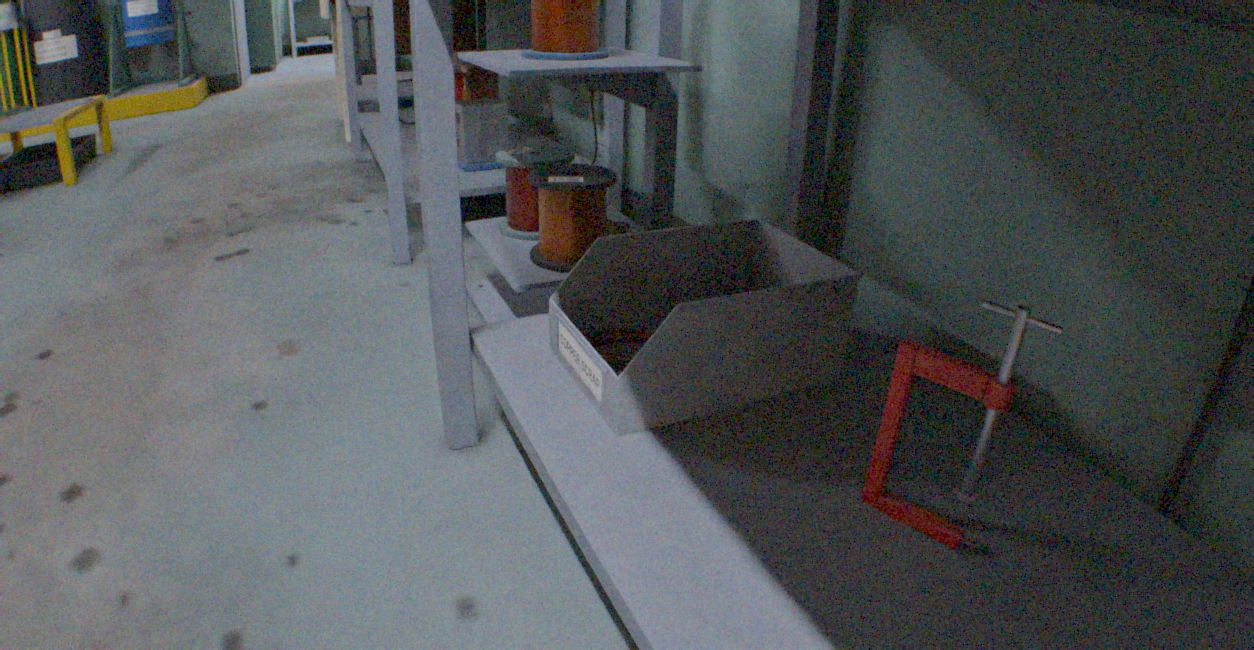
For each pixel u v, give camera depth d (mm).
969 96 843
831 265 871
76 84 4029
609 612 769
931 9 867
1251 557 554
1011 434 779
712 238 985
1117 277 692
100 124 3033
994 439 770
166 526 841
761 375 828
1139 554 582
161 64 4768
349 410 1122
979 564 591
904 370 600
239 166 2672
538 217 1394
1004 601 547
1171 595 528
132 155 2994
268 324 1394
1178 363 632
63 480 898
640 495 688
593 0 1170
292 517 883
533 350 950
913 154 958
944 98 883
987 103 819
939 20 859
